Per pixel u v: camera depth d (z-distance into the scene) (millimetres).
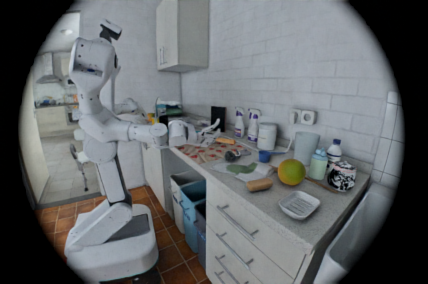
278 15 937
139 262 853
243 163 798
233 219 590
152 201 1895
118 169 888
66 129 4579
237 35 1243
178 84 2158
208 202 807
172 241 1375
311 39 812
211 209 790
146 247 904
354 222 519
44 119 4171
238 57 1273
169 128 746
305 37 836
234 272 701
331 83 774
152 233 1010
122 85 1797
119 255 834
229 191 597
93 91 601
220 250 777
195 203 1116
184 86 2108
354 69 677
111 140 692
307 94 887
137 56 1807
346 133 751
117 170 881
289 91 974
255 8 1061
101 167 840
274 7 946
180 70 1929
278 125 1072
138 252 867
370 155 672
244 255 623
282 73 992
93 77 568
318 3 734
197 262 1191
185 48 1449
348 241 565
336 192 547
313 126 886
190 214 1165
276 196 547
